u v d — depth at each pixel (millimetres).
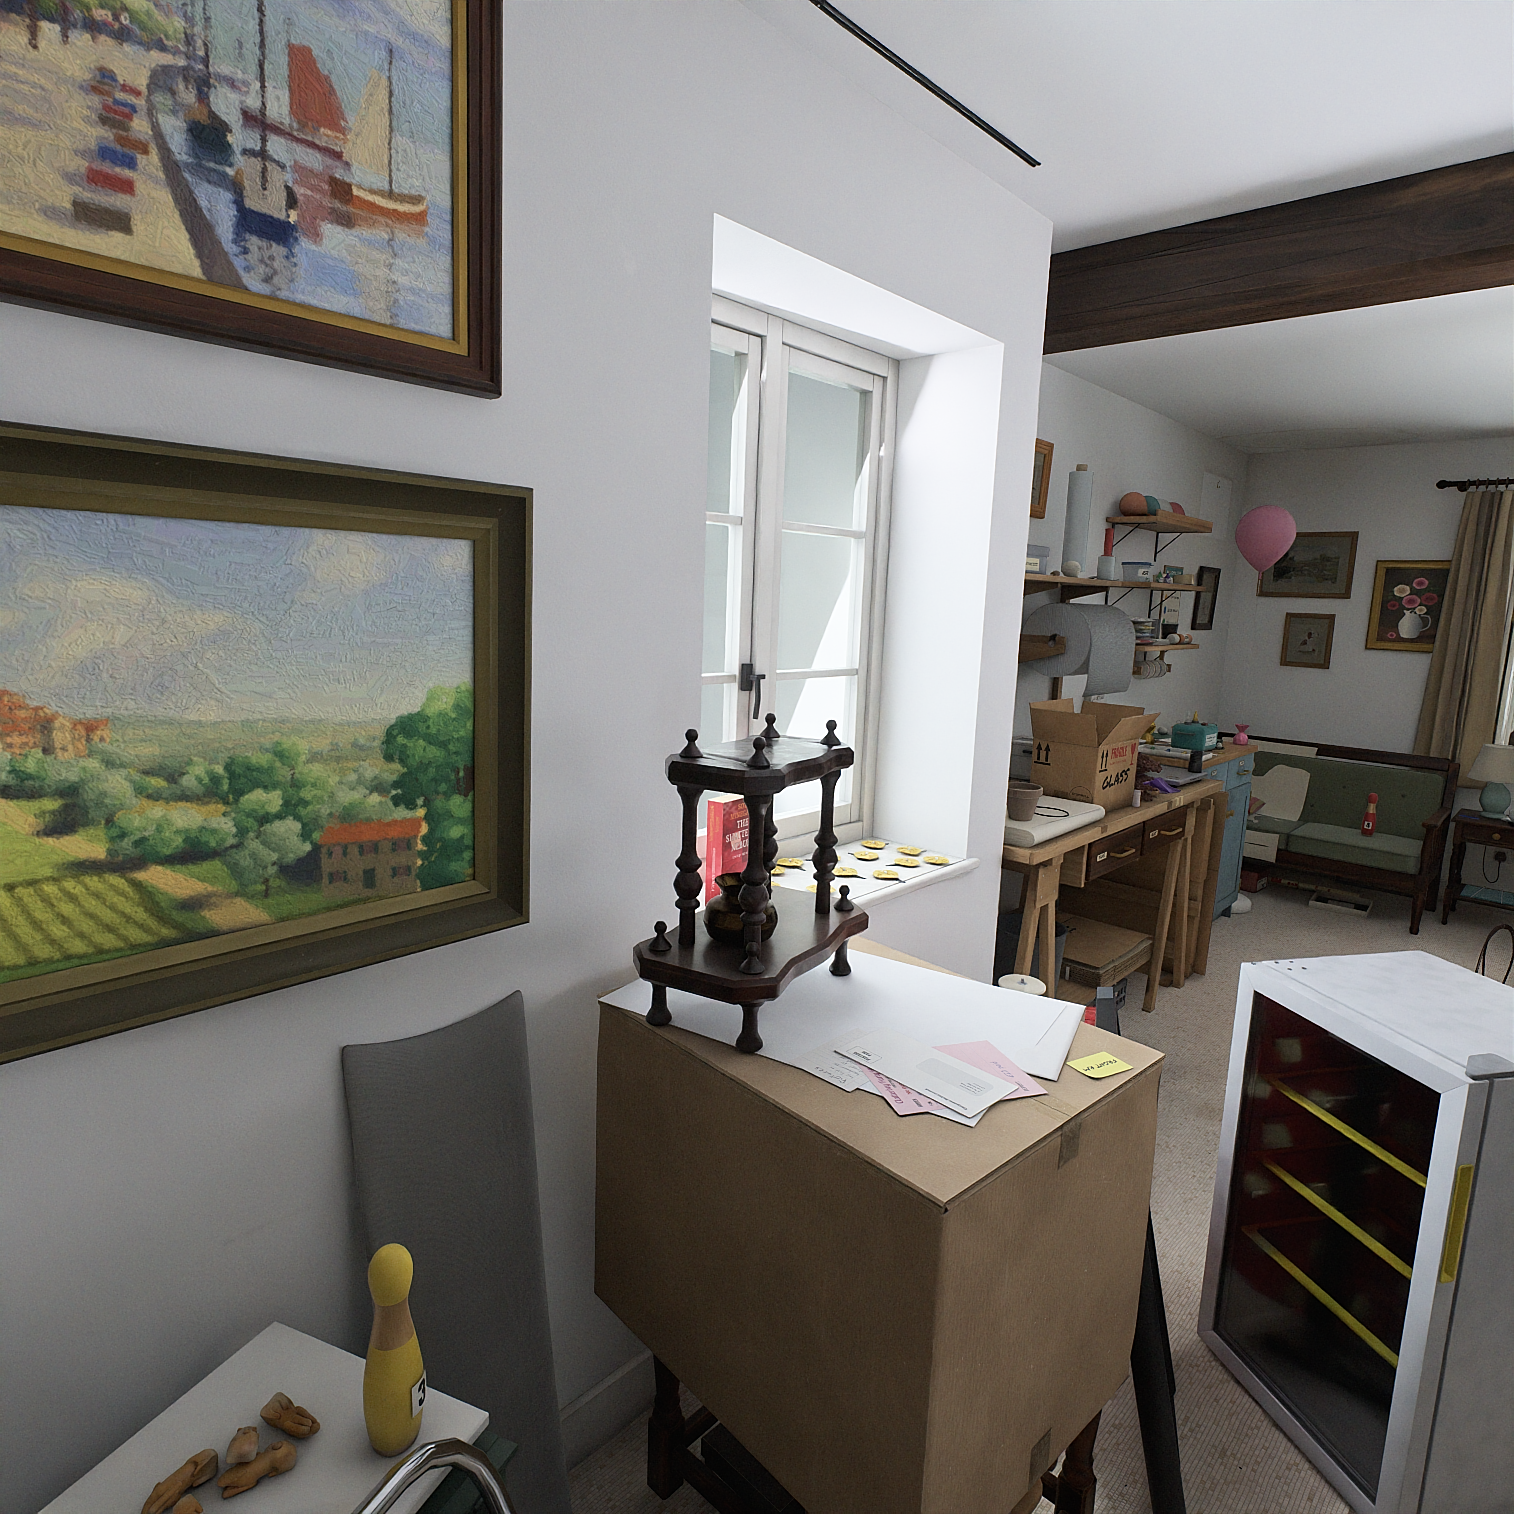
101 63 936
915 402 2459
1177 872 3973
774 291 1953
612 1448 1730
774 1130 1171
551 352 1370
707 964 1295
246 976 1139
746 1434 1265
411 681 1257
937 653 2485
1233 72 1686
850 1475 1121
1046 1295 1180
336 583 1165
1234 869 4726
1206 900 3990
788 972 1297
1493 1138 1478
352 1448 1016
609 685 1531
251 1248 1223
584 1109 1615
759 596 2201
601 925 1587
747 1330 1245
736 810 2014
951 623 2448
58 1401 1082
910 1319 1029
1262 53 1625
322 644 1164
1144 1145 1325
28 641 950
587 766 1520
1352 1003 1725
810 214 1727
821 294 1961
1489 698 4980
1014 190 2200
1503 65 1635
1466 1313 1529
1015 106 1828
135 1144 1105
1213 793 3948
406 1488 919
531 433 1363
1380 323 3096
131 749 1031
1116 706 3313
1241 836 4732
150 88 967
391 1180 1294
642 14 1407
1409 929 4715
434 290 1216
